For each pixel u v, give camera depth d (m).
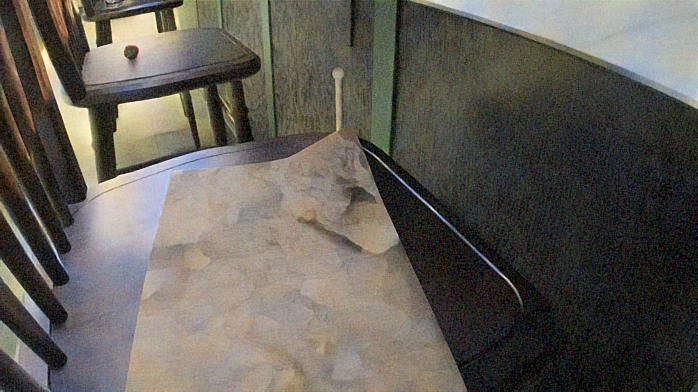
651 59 0.126
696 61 0.112
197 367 0.276
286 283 0.348
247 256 0.373
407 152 0.690
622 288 0.392
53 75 2.914
